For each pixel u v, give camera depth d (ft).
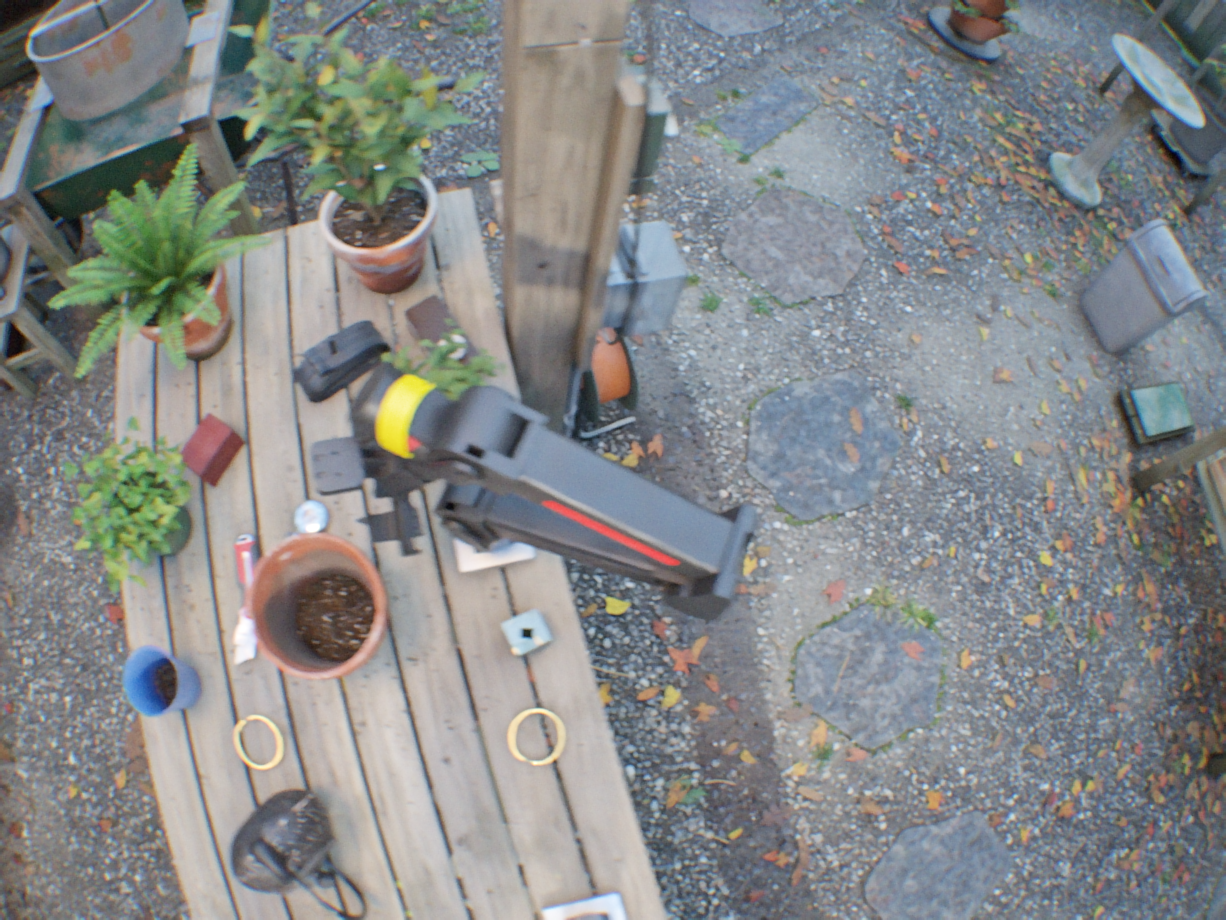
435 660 2.681
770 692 5.392
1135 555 6.283
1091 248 7.779
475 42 7.501
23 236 4.385
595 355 5.224
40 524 4.981
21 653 4.550
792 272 6.756
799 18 8.504
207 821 2.313
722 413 6.139
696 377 6.245
